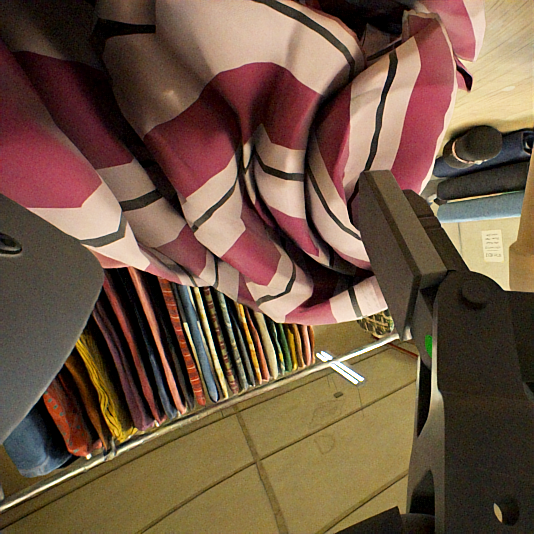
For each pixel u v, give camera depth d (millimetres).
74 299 66
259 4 78
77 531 3107
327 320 131
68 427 964
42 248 65
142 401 1038
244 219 117
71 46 85
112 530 2975
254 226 123
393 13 133
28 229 64
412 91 105
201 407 4396
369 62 123
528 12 219
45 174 71
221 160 92
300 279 123
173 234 106
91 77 88
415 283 59
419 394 62
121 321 961
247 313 1244
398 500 2587
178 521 2812
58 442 1012
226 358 1141
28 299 60
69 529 3159
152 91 80
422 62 102
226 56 81
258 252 107
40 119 70
